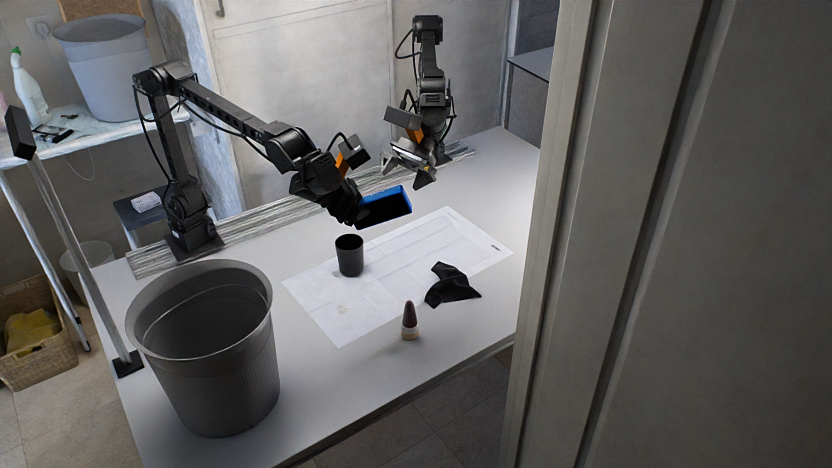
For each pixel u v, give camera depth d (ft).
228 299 4.389
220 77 6.555
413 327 4.764
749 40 2.240
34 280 8.111
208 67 6.378
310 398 4.398
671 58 2.473
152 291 4.039
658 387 3.362
